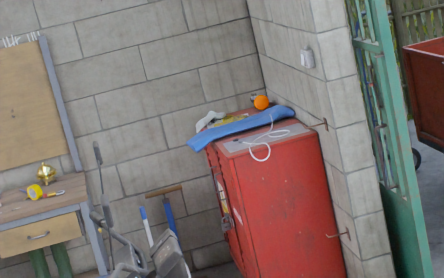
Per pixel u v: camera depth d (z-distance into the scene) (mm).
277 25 4125
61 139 4653
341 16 3488
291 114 4245
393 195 3658
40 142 4634
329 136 3704
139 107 4720
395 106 3345
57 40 4559
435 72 4794
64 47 4573
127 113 4715
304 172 3917
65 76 4607
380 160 3529
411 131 6815
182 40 4687
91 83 4641
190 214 4906
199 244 4956
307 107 3967
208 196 4905
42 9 4512
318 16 3468
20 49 4511
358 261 3789
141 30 4633
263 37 4527
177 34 4677
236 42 4747
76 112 4658
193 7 4660
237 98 4816
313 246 4003
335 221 4018
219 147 4021
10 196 4516
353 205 3673
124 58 4647
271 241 3957
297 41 3818
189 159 4836
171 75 4717
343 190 3720
